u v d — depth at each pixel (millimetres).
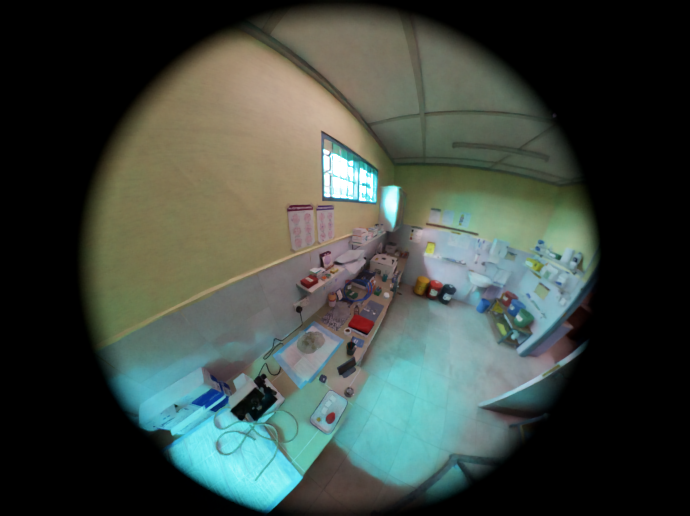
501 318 1404
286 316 853
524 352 742
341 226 1160
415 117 723
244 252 530
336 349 802
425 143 1130
